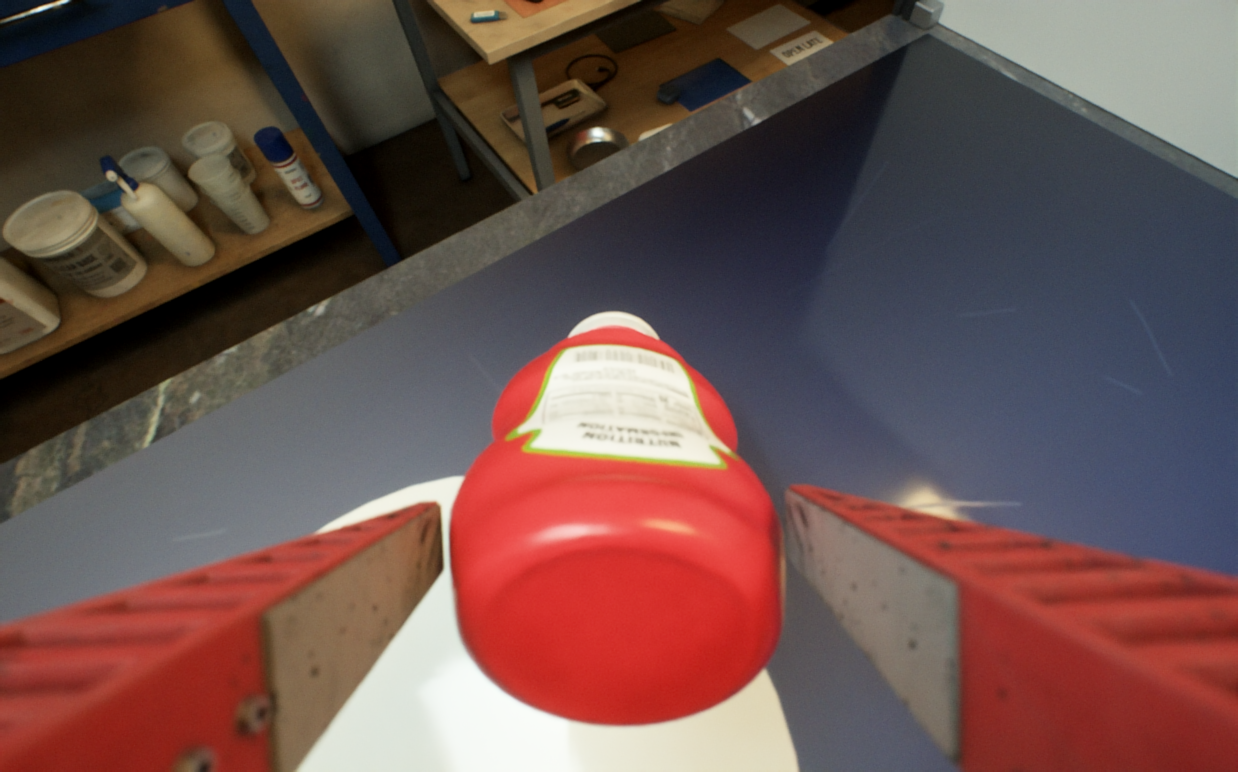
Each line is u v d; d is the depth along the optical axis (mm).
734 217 419
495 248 420
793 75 502
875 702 262
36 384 1492
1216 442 314
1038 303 366
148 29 1386
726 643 105
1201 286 365
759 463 323
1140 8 406
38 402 1463
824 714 261
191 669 52
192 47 1457
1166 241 385
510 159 1354
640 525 95
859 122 463
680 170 448
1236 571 281
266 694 63
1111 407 327
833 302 376
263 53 1084
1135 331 351
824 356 356
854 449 324
